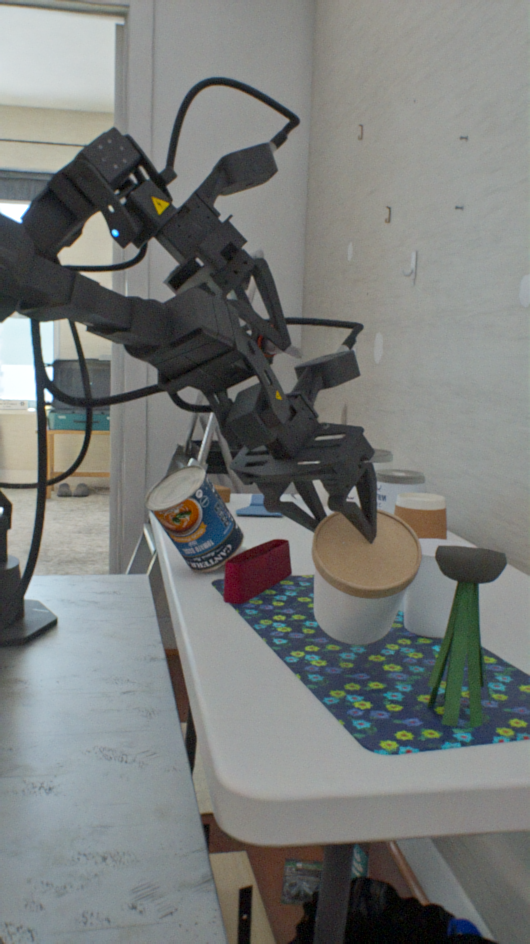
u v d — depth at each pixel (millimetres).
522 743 685
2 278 508
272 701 749
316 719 716
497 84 1434
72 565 4110
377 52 2095
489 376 1453
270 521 1530
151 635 1107
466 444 1544
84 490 5925
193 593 1067
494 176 1442
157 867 616
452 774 630
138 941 539
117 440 2986
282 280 2874
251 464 833
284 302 2886
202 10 2711
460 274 1579
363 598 788
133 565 2835
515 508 1354
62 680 950
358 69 2257
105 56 4834
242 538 1172
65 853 629
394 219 1954
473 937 992
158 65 2713
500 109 1422
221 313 666
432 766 641
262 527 1476
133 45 2679
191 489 1114
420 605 923
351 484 759
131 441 2855
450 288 1625
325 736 685
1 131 5918
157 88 2722
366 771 630
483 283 1480
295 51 2775
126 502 2882
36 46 4710
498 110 1430
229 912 1598
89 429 948
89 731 828
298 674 808
